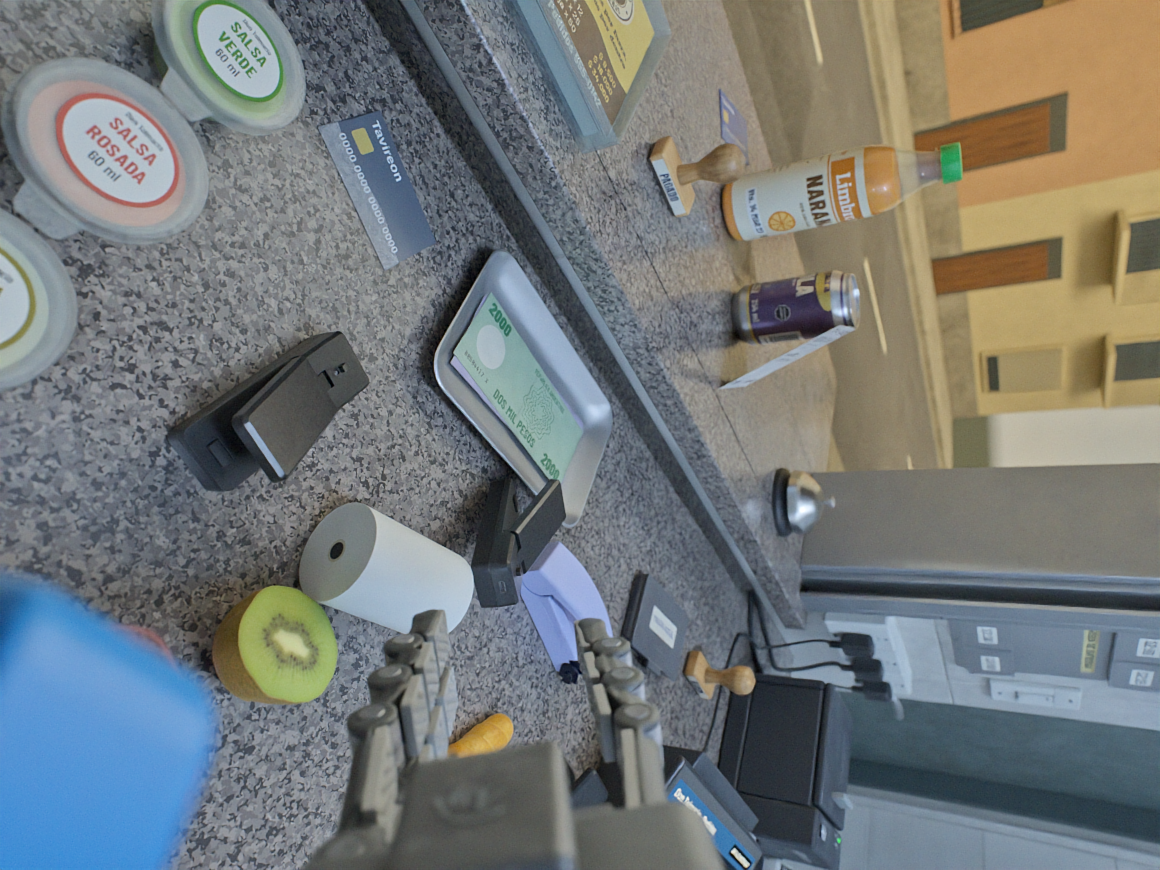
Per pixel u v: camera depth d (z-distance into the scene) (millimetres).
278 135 362
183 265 317
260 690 296
